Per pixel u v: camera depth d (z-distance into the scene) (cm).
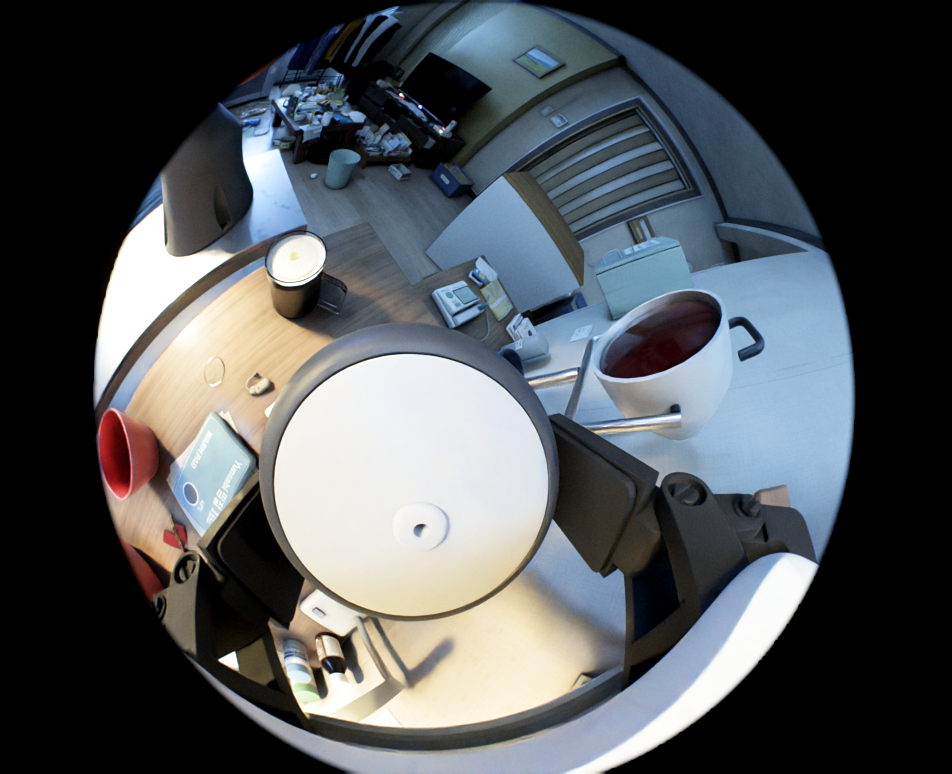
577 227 157.1
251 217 17.7
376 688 5.5
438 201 147.3
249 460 17.4
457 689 10.3
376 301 34.9
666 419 10.3
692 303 11.4
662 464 20.7
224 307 16.2
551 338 80.3
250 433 19.3
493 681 10.4
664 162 63.4
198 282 12.6
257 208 18.1
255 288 20.0
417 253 128.4
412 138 101.5
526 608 17.4
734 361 19.0
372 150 89.2
